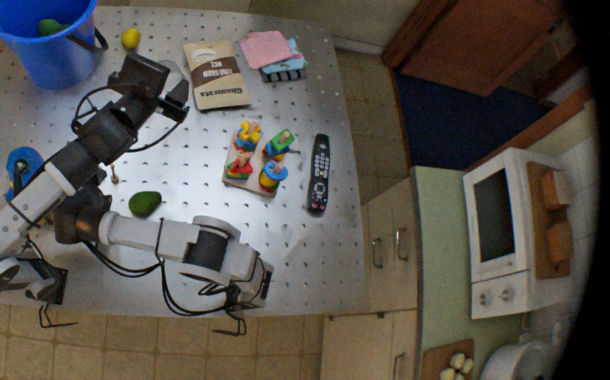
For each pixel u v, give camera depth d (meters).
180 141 1.084
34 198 0.563
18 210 0.556
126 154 1.071
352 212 1.019
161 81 0.606
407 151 2.047
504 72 1.876
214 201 1.030
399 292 1.085
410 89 2.197
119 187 1.041
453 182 1.038
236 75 1.111
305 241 0.994
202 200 1.030
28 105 1.119
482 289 0.853
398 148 2.056
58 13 1.131
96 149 0.578
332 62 1.181
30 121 1.102
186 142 1.083
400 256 1.115
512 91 2.252
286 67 1.141
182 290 0.955
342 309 0.932
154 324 1.759
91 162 0.574
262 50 1.156
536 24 1.378
